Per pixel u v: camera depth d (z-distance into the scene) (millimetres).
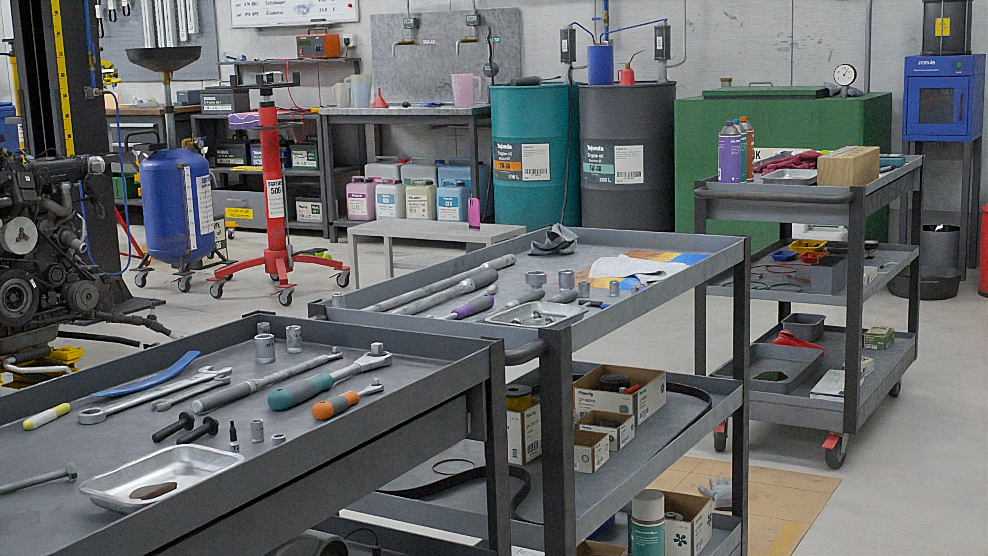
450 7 7750
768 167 3821
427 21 7827
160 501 1100
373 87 8181
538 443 2256
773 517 3190
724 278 3810
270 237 6232
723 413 2436
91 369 1577
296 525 1312
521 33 7512
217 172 8422
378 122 7469
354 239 5586
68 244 4052
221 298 6248
